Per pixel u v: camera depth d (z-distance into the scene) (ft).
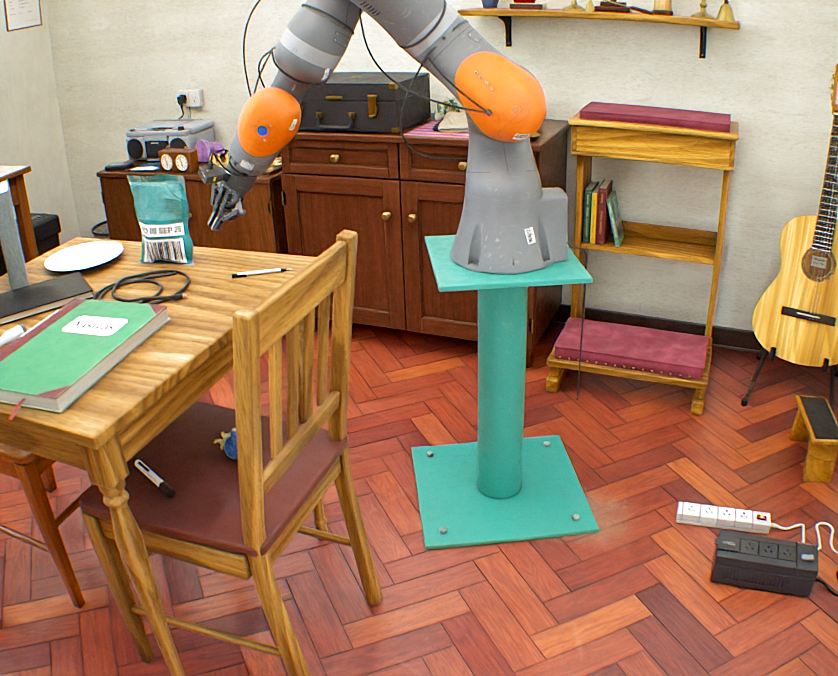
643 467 6.974
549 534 6.144
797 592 5.275
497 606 5.491
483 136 5.402
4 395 3.545
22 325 4.203
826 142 7.608
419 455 7.226
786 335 7.607
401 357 9.105
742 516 6.069
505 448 6.354
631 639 5.106
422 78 8.451
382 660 5.046
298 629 5.316
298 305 3.820
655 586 5.571
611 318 9.504
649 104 8.223
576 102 8.534
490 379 6.090
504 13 7.748
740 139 7.990
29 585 5.609
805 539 5.883
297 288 3.759
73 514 6.480
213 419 5.163
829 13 6.993
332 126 8.215
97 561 5.925
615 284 9.329
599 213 8.293
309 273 3.855
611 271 9.276
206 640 5.192
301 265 5.138
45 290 4.780
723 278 8.759
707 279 8.843
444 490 6.730
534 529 6.208
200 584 5.738
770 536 5.966
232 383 8.644
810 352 7.503
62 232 12.073
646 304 9.283
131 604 4.712
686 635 5.089
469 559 5.974
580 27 8.127
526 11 7.652
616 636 5.144
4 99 10.356
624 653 4.993
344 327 4.501
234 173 5.382
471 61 4.848
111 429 3.401
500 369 6.018
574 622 5.299
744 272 8.625
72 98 11.277
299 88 5.403
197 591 5.655
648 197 8.701
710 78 7.828
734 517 6.069
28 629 5.166
